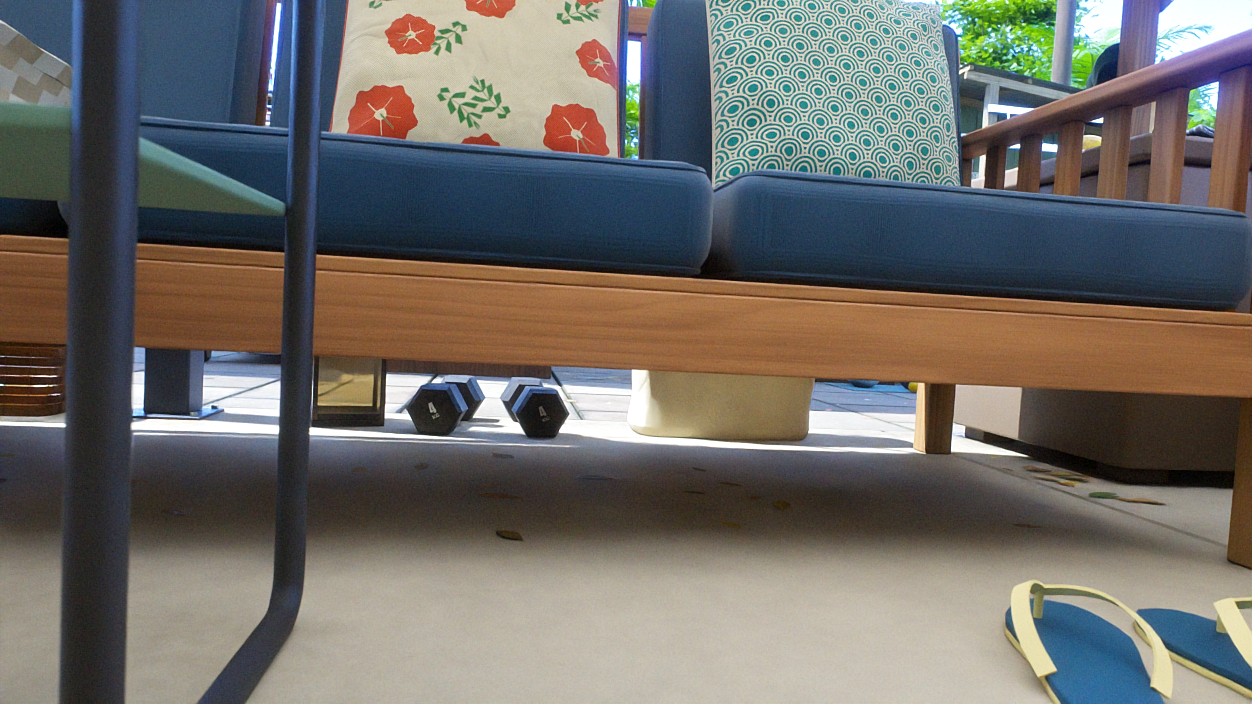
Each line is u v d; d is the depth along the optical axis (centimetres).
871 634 66.6
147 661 54.6
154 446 127.4
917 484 131.4
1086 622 68.4
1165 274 88.8
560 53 121.7
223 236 75.0
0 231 73.4
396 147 76.8
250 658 51.4
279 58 132.0
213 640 58.4
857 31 130.9
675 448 153.4
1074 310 86.1
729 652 61.4
